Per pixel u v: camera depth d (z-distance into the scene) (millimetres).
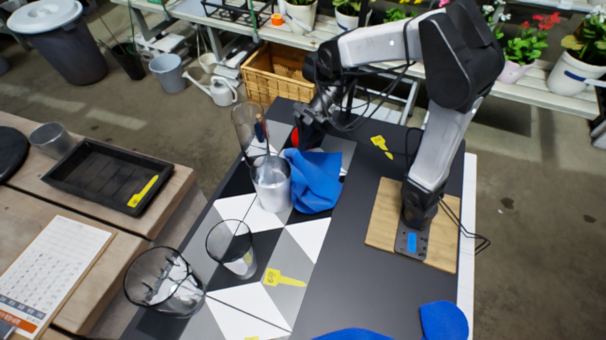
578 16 2679
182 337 557
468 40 392
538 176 1624
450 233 659
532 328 1179
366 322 567
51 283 545
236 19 1696
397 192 728
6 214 641
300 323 569
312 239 671
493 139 1796
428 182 536
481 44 383
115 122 1965
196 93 2132
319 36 1568
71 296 534
